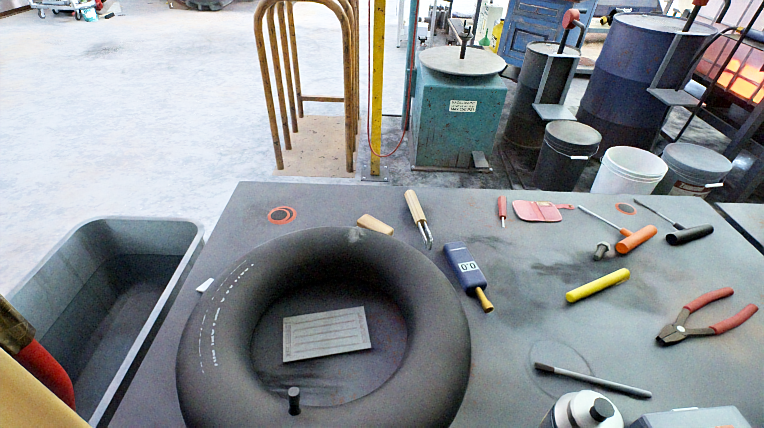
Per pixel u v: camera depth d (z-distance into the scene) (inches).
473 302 23.27
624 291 24.41
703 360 20.80
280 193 31.16
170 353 19.93
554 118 94.08
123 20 204.50
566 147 84.54
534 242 27.71
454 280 24.59
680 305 23.70
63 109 119.12
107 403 23.80
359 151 105.89
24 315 30.75
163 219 37.46
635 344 21.42
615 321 22.58
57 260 33.78
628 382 19.65
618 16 98.84
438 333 17.78
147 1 242.67
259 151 103.84
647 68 90.45
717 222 30.38
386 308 22.68
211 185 90.77
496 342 21.18
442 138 94.13
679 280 25.34
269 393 16.03
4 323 8.20
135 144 104.22
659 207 31.65
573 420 14.97
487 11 170.77
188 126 113.51
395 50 180.95
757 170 82.53
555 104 100.99
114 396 24.29
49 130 108.44
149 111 120.33
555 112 96.93
